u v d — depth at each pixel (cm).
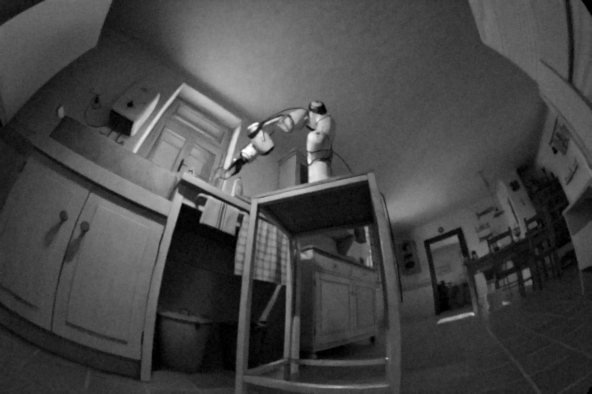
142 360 43.1
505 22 9.1
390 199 366.1
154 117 137.6
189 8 113.8
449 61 136.0
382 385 31.4
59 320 26.8
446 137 224.8
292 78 184.9
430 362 63.8
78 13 35.8
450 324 160.8
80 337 30.1
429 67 149.8
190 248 124.5
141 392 31.1
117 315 43.1
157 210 67.0
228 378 66.4
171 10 111.2
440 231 416.5
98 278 43.2
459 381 32.4
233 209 91.4
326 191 68.6
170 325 66.1
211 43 148.6
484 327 85.5
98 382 23.8
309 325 120.1
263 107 216.6
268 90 197.7
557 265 83.1
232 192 164.6
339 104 208.4
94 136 56.4
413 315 380.5
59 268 33.6
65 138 45.5
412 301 399.4
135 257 55.8
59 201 39.0
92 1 38.3
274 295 118.5
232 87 193.5
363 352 125.8
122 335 41.2
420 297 389.1
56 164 40.0
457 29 102.3
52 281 30.0
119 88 115.8
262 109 218.9
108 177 55.2
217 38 144.9
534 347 19.2
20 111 42.9
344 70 172.7
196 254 126.0
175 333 65.1
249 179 195.1
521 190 225.6
